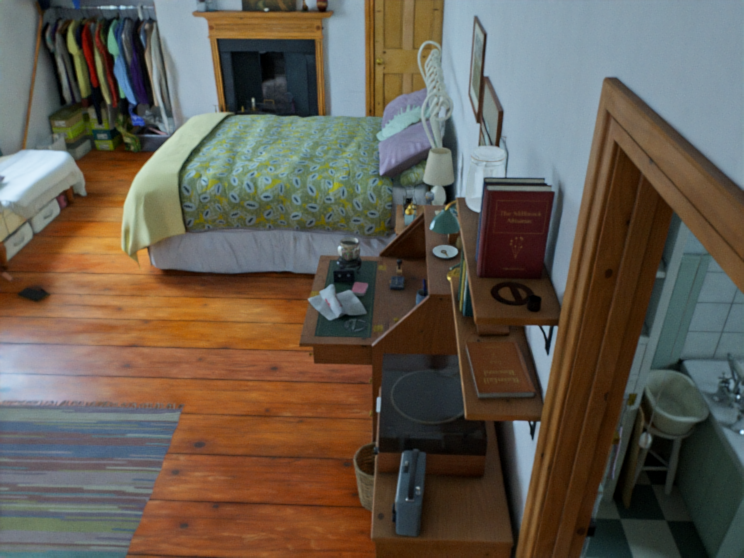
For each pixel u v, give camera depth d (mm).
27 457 3119
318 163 4436
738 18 706
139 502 2891
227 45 6245
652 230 1165
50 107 6461
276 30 6126
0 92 5649
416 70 6312
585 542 1881
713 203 710
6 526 2778
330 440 3221
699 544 2701
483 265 1541
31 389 3555
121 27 6173
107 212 5518
